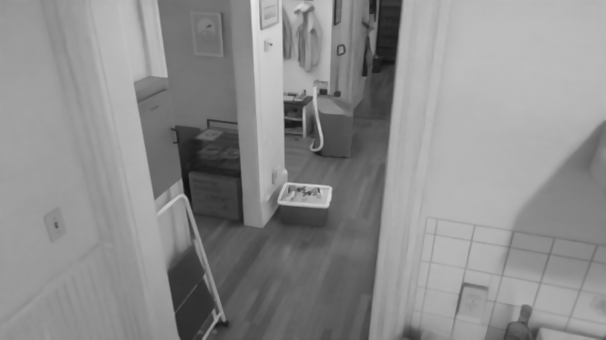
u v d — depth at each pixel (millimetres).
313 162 4844
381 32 8780
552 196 1183
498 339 1433
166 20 3689
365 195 4194
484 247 1303
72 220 1655
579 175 1138
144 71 1946
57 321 1645
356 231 3651
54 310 1623
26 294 1499
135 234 1729
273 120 3652
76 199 1661
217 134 3737
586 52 1014
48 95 1476
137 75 1904
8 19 1304
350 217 3843
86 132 1552
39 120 1455
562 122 1095
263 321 2754
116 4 1452
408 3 1061
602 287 1248
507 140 1153
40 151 1476
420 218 1331
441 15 1051
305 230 3659
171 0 3597
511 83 1090
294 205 3618
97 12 1377
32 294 1524
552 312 1331
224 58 3683
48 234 1555
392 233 1362
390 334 1549
